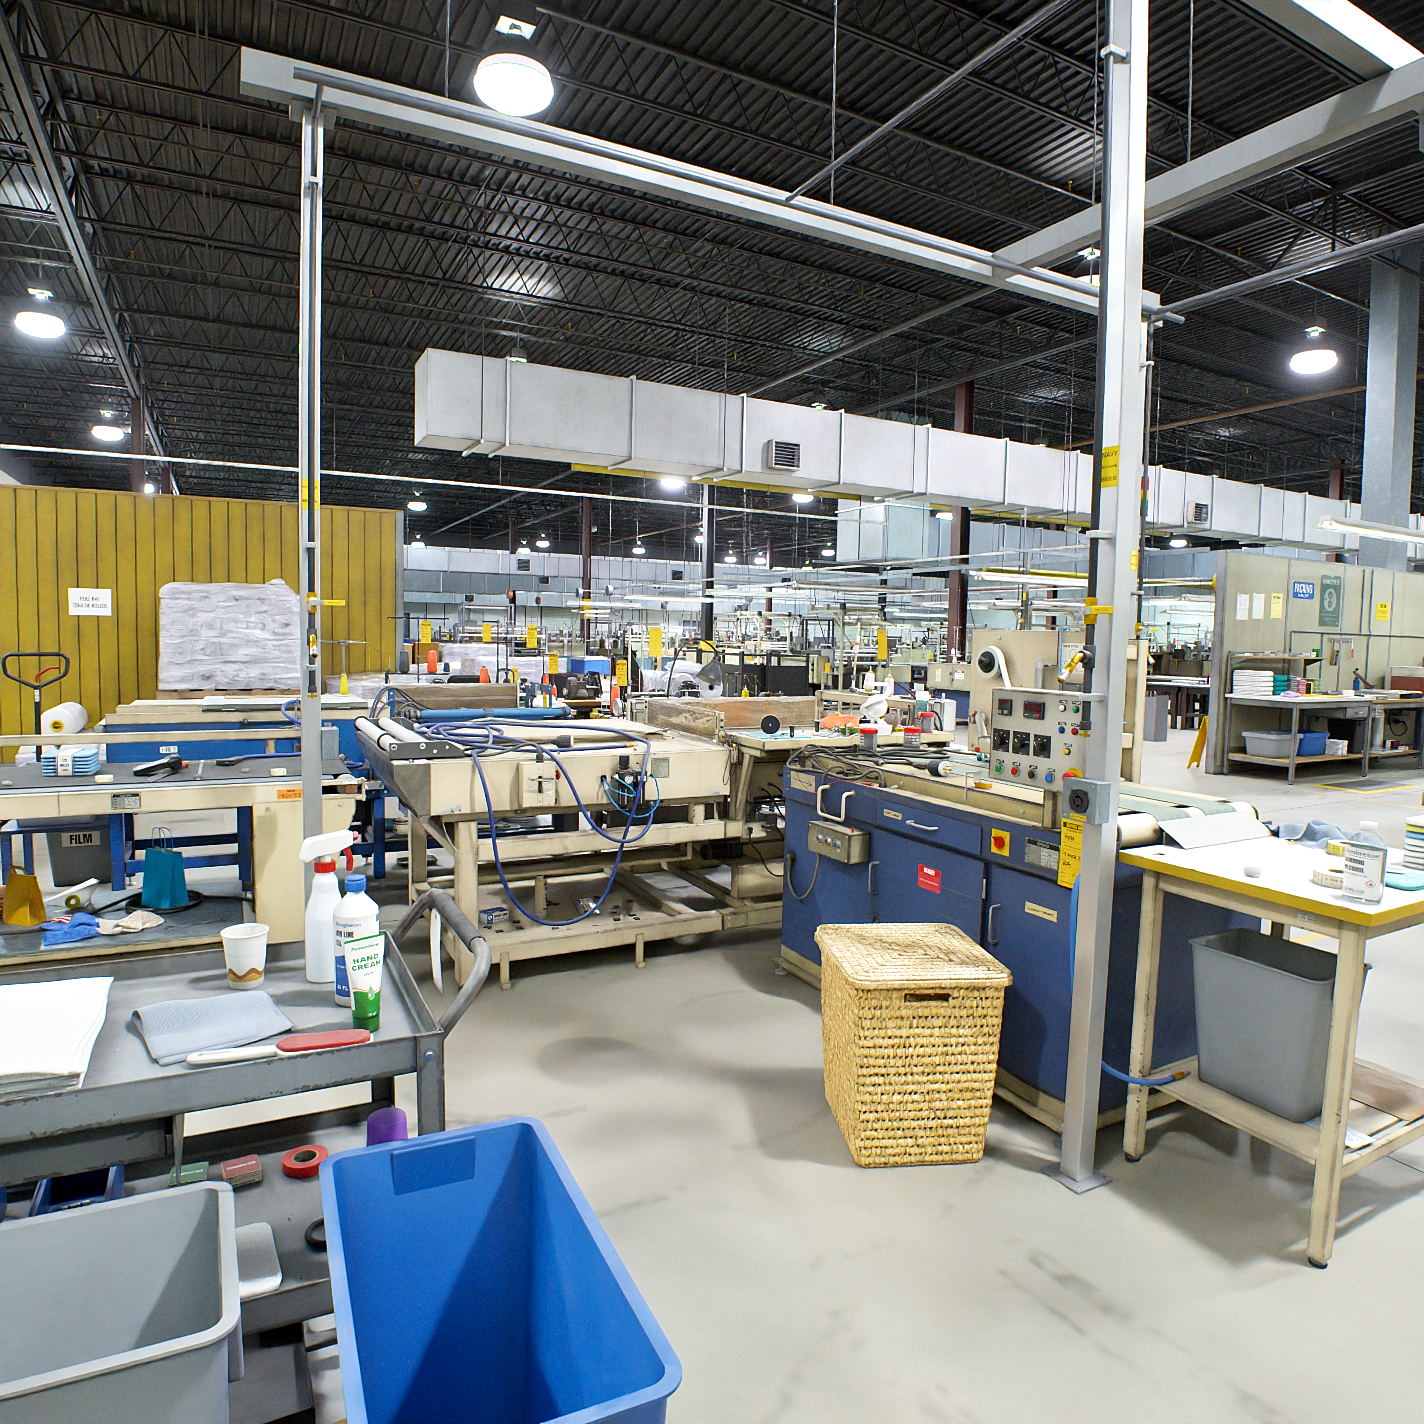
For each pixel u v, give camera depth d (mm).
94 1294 984
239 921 3378
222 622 8021
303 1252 1317
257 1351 1517
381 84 2924
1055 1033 2582
